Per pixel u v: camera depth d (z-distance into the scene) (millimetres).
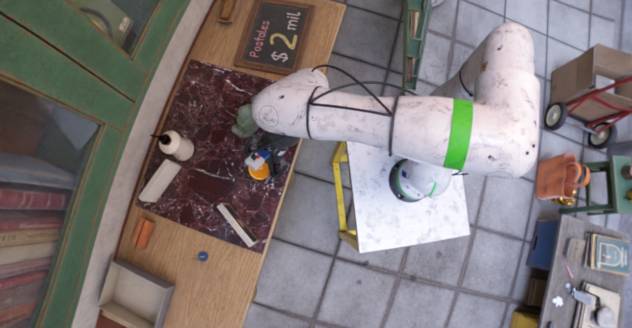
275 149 825
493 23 2063
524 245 1779
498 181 1854
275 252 1784
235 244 949
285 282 1753
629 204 1393
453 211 1066
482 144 462
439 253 1779
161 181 920
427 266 1766
